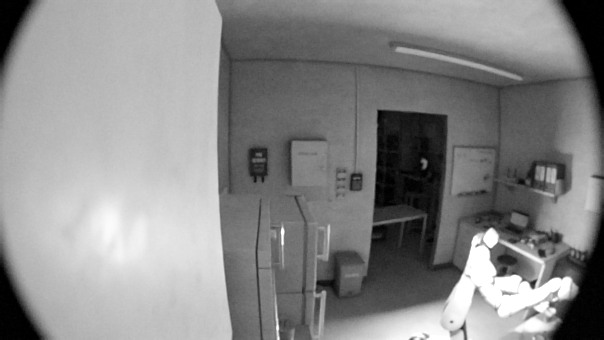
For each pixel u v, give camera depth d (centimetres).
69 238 8.2
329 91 291.7
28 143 6.0
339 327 233.3
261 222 75.9
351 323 238.5
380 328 225.6
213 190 41.9
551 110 216.5
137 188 15.7
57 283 6.8
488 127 317.6
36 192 6.4
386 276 331.1
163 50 19.0
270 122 289.3
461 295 122.4
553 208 214.1
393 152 661.6
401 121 655.5
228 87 275.5
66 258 7.8
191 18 25.3
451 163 316.1
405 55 240.5
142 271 15.2
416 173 610.5
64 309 6.7
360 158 303.0
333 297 289.5
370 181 307.1
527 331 95.9
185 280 24.4
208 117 38.0
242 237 63.7
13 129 5.1
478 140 317.6
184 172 26.7
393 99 299.5
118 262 12.3
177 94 23.7
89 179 10.3
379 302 272.3
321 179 285.7
